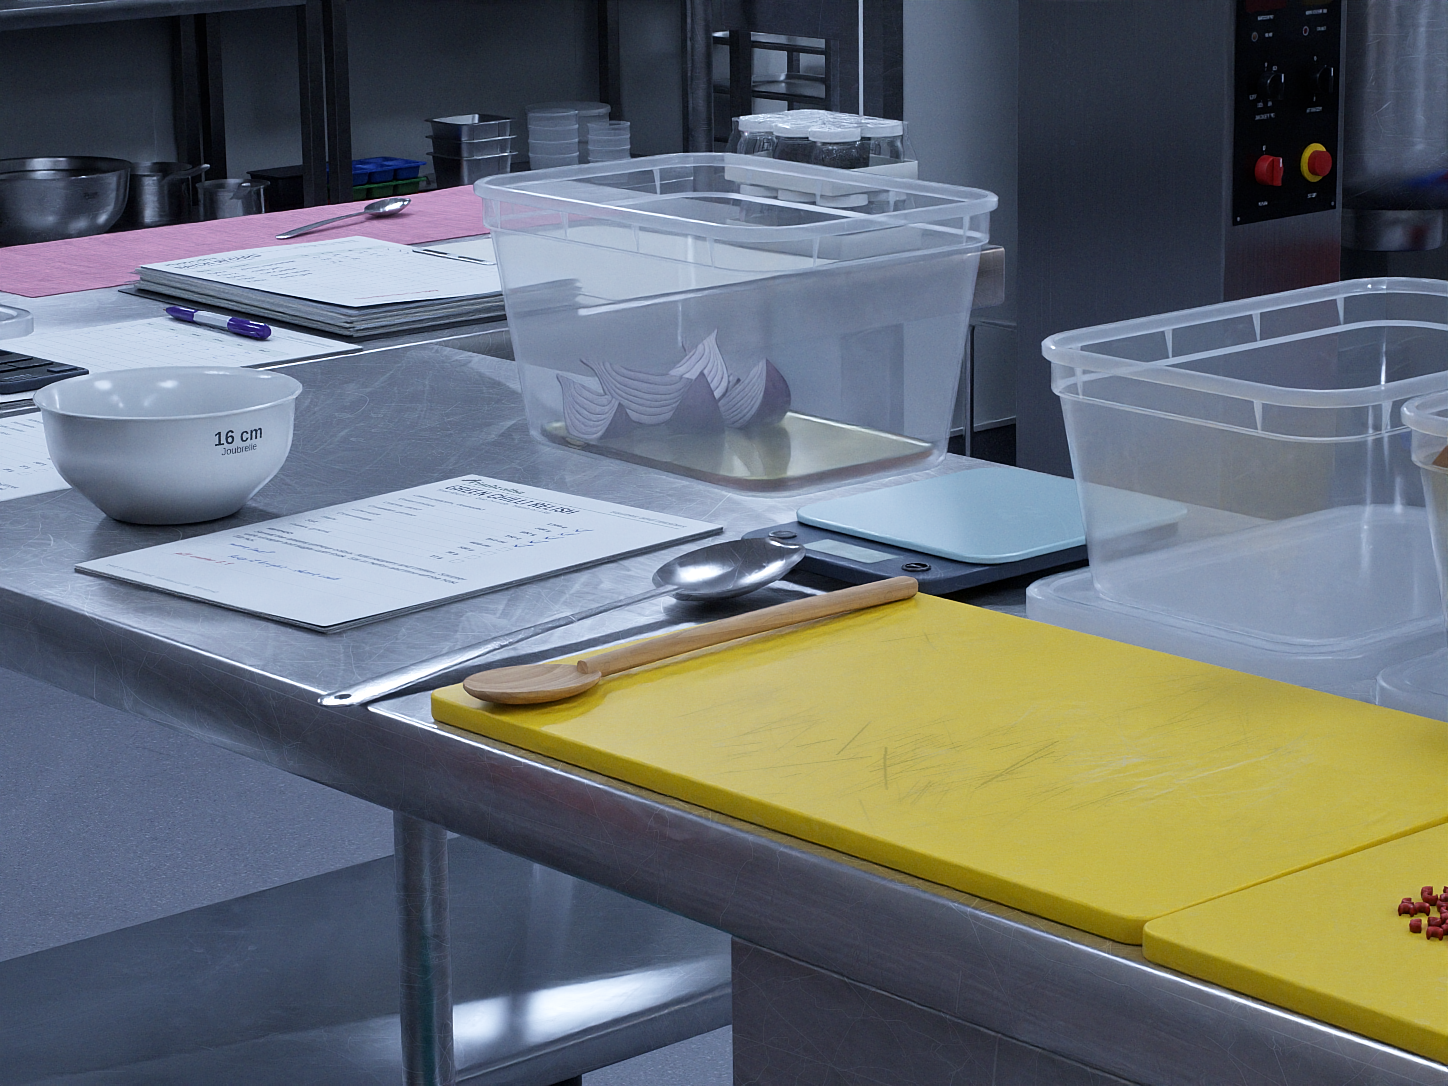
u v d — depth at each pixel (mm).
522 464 2273
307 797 4609
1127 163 5758
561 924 3241
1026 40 5875
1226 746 1631
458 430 2375
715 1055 3745
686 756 1626
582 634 1877
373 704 1757
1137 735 1649
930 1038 1509
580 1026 3000
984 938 1458
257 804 4584
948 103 6101
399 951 2659
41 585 1991
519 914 3268
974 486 2109
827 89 8765
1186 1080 1388
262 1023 3016
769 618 1818
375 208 3286
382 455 2303
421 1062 2668
